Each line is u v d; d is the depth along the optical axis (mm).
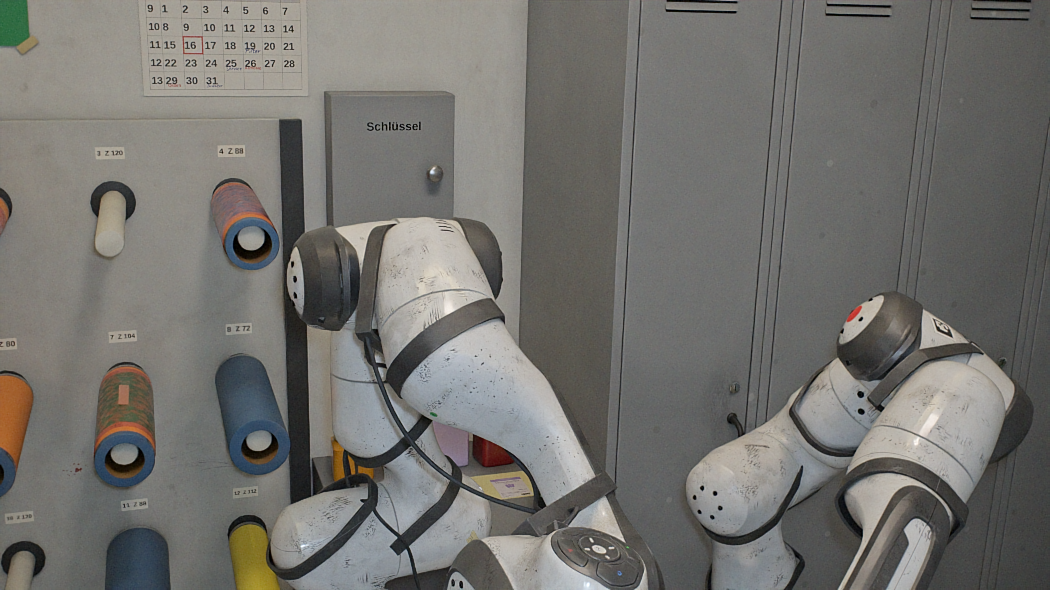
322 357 2288
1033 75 2063
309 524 1203
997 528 2333
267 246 1835
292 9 2092
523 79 2273
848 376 1297
